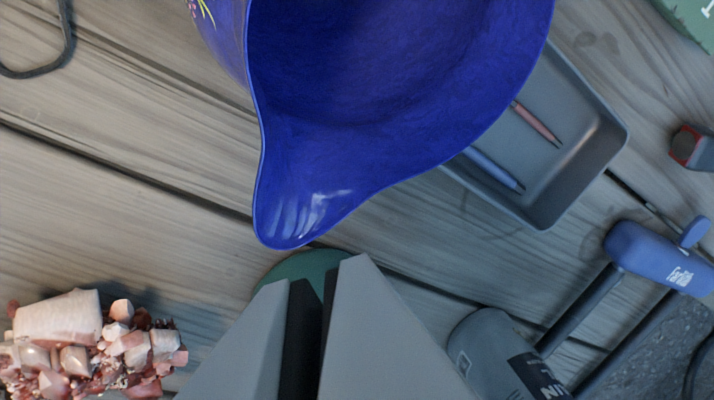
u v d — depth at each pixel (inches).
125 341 11.71
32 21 9.63
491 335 18.30
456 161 14.98
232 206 13.35
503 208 15.05
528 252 18.54
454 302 18.45
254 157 12.90
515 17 8.16
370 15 10.69
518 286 19.29
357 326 2.19
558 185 16.54
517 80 8.19
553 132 15.93
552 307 20.82
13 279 12.04
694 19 14.27
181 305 14.24
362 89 9.82
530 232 18.04
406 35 10.17
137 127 11.46
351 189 7.95
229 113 12.11
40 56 10.00
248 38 10.18
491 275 18.40
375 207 15.03
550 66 14.58
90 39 10.21
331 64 10.35
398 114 8.82
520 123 15.27
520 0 8.02
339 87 9.93
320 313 2.69
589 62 15.29
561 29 14.33
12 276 12.00
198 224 13.22
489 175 15.83
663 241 19.70
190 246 13.45
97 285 12.98
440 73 9.15
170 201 12.64
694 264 20.85
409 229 15.92
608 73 15.78
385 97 9.49
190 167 12.40
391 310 2.20
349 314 2.28
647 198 19.71
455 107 8.58
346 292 2.42
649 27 15.48
